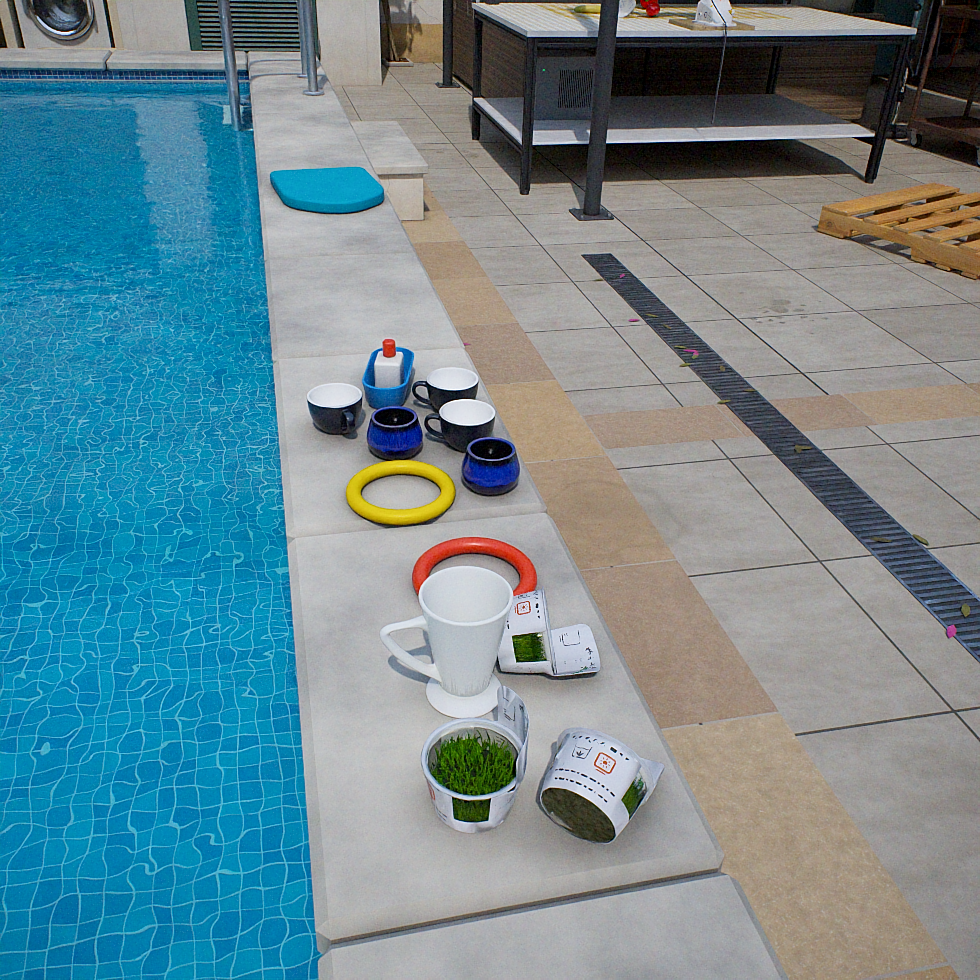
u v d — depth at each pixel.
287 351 1.723
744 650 1.777
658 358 2.931
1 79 4.573
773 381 2.806
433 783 0.811
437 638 0.909
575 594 1.132
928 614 1.885
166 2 6.554
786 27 4.490
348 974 0.726
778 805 1.471
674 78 5.775
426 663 1.022
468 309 3.247
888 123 4.740
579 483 2.278
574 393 2.704
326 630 1.065
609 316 3.225
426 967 0.732
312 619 1.080
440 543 1.181
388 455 1.375
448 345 1.776
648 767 0.887
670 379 2.801
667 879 0.821
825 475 2.339
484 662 0.927
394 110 6.309
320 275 2.079
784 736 1.594
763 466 2.372
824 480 2.318
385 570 1.163
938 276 3.656
